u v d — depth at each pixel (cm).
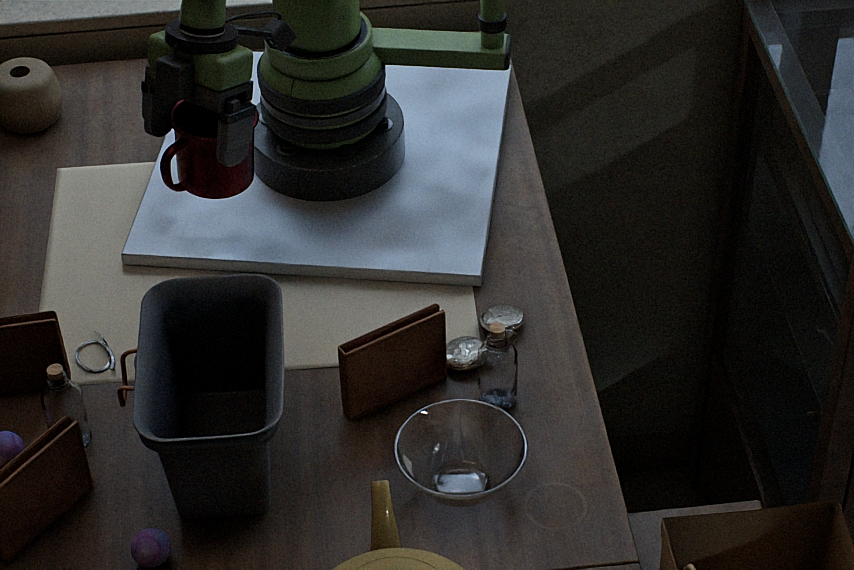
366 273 185.7
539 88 231.0
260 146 193.9
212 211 192.8
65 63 219.7
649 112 236.0
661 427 280.2
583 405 172.3
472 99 207.2
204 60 165.2
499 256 189.0
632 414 277.3
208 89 166.5
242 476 157.6
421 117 204.8
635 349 267.2
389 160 194.4
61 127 207.7
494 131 202.5
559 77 230.2
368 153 192.6
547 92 231.7
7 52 217.6
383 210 192.4
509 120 207.0
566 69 229.4
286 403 173.3
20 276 188.1
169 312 166.8
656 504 281.6
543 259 188.5
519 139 204.2
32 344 170.6
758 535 156.1
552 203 245.1
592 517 161.7
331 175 191.1
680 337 266.5
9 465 155.5
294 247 188.0
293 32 175.0
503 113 205.1
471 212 191.8
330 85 186.4
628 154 240.6
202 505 160.6
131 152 203.9
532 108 233.2
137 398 154.9
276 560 158.7
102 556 159.5
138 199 197.4
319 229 190.2
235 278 166.5
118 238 192.4
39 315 170.1
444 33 192.2
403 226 190.3
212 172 173.6
